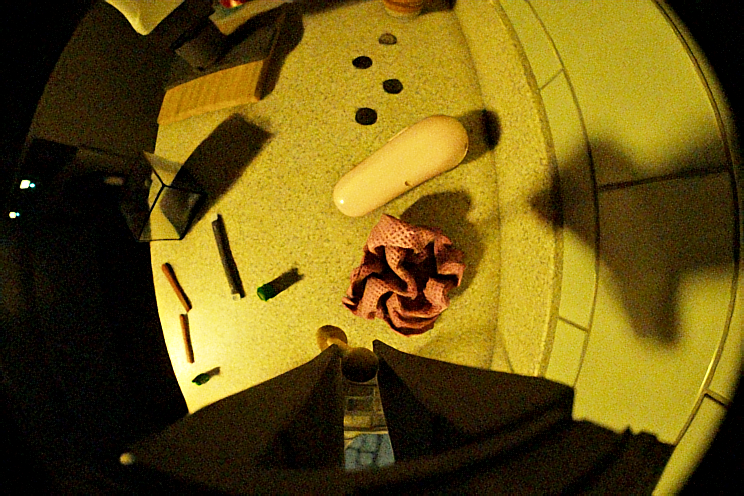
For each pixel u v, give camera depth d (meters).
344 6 0.215
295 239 0.245
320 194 0.240
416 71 0.223
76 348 0.777
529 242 0.178
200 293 0.256
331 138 0.234
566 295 0.141
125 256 1.231
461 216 0.235
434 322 0.245
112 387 1.040
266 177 0.241
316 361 0.065
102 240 1.199
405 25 0.216
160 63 0.413
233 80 0.215
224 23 0.206
